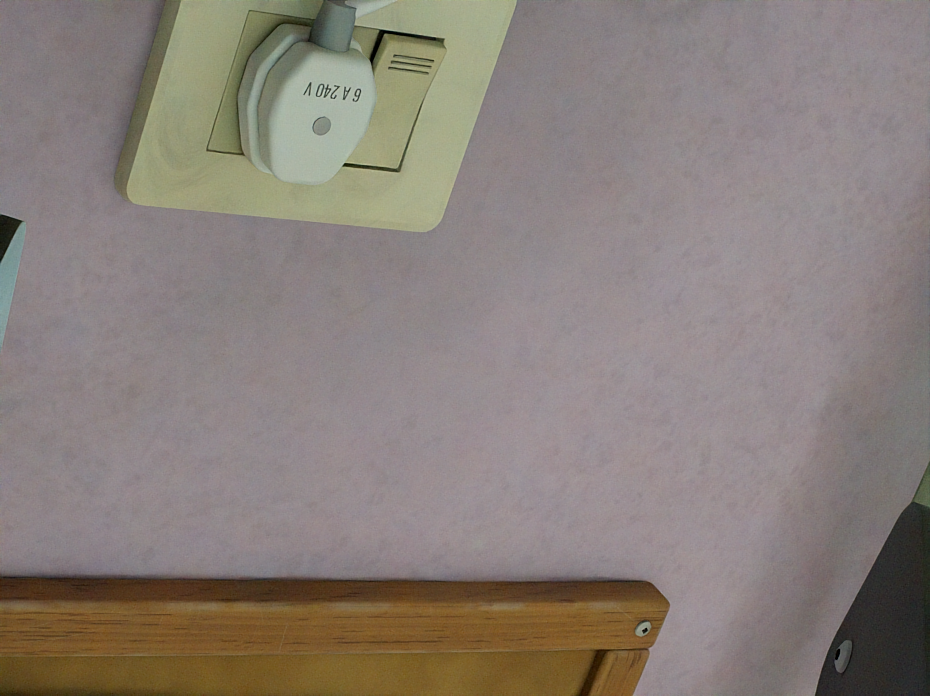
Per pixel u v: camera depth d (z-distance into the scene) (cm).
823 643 99.5
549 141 79.4
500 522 87.0
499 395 83.9
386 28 73.2
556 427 86.0
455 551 86.7
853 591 98.7
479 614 86.4
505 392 84.0
